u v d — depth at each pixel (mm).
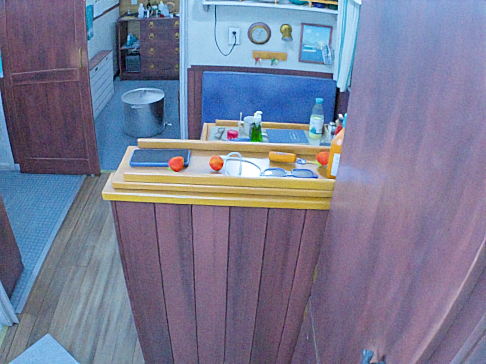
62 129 3047
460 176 356
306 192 949
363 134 695
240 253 1058
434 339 384
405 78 498
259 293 1144
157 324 1241
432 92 417
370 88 652
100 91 4248
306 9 2345
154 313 1209
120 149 3653
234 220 998
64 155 3181
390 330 506
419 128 459
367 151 671
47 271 2363
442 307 369
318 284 1003
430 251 416
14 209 2854
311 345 1014
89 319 2094
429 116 429
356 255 706
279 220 996
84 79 2808
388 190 566
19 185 3124
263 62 2784
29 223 2732
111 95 4676
